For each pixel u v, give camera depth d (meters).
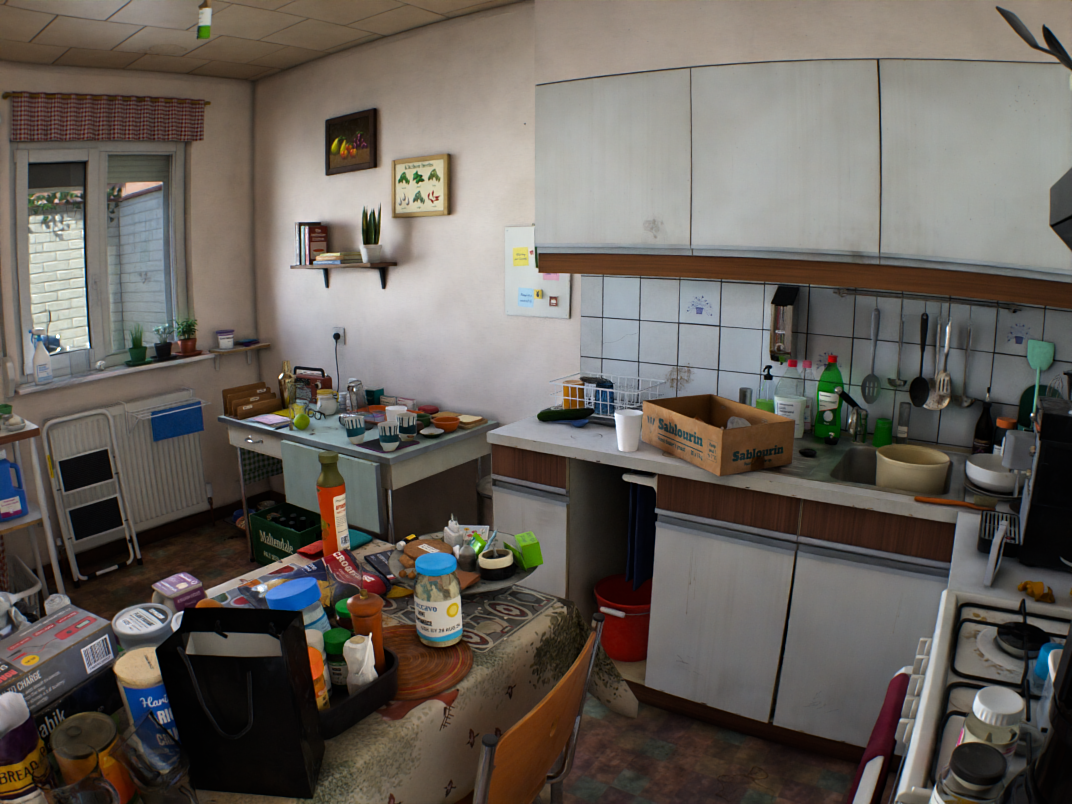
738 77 1.954
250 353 3.932
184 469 3.537
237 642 0.915
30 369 2.854
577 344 2.810
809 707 1.921
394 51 3.047
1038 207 1.569
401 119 3.094
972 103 1.606
